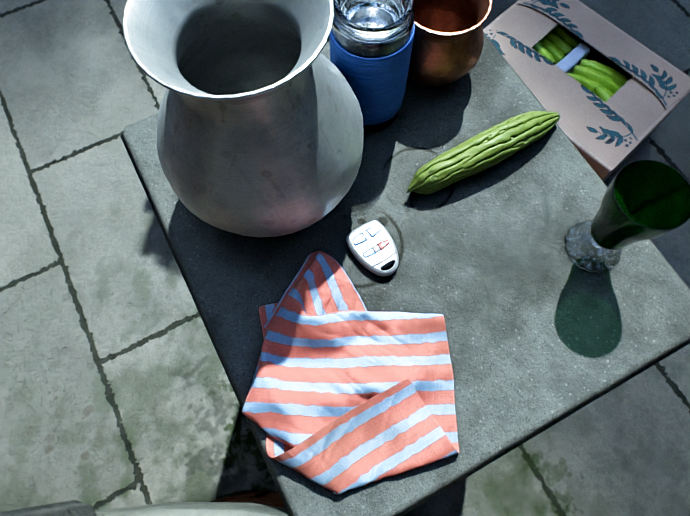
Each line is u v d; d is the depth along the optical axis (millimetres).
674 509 1180
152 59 359
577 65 1356
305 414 469
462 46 552
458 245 549
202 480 1206
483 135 552
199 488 1200
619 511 1179
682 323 518
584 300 527
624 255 544
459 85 621
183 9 393
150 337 1325
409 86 621
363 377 486
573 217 559
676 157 1501
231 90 556
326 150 435
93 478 1209
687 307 524
